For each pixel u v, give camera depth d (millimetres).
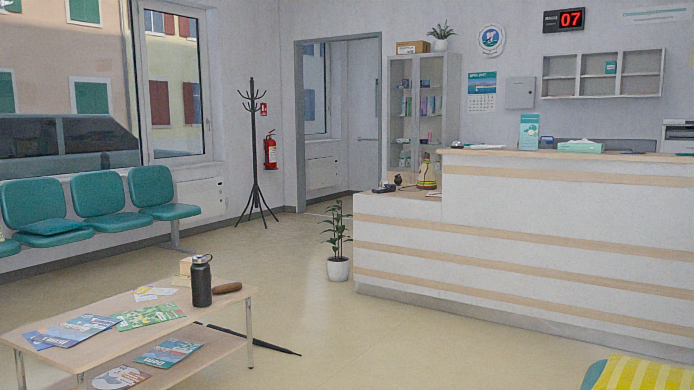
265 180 6581
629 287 2761
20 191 3991
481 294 3229
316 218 6494
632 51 4312
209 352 2520
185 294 2534
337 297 3704
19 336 2068
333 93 7941
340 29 6074
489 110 5245
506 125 5175
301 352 2857
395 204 3479
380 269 3621
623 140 2918
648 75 4343
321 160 7415
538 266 3014
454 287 3324
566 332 3009
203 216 5624
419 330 3132
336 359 2772
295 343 2969
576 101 4791
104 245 4769
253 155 5963
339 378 2573
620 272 2778
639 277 2731
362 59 7802
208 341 2642
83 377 1862
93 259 4682
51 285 4018
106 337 2052
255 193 6034
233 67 5950
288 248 5061
